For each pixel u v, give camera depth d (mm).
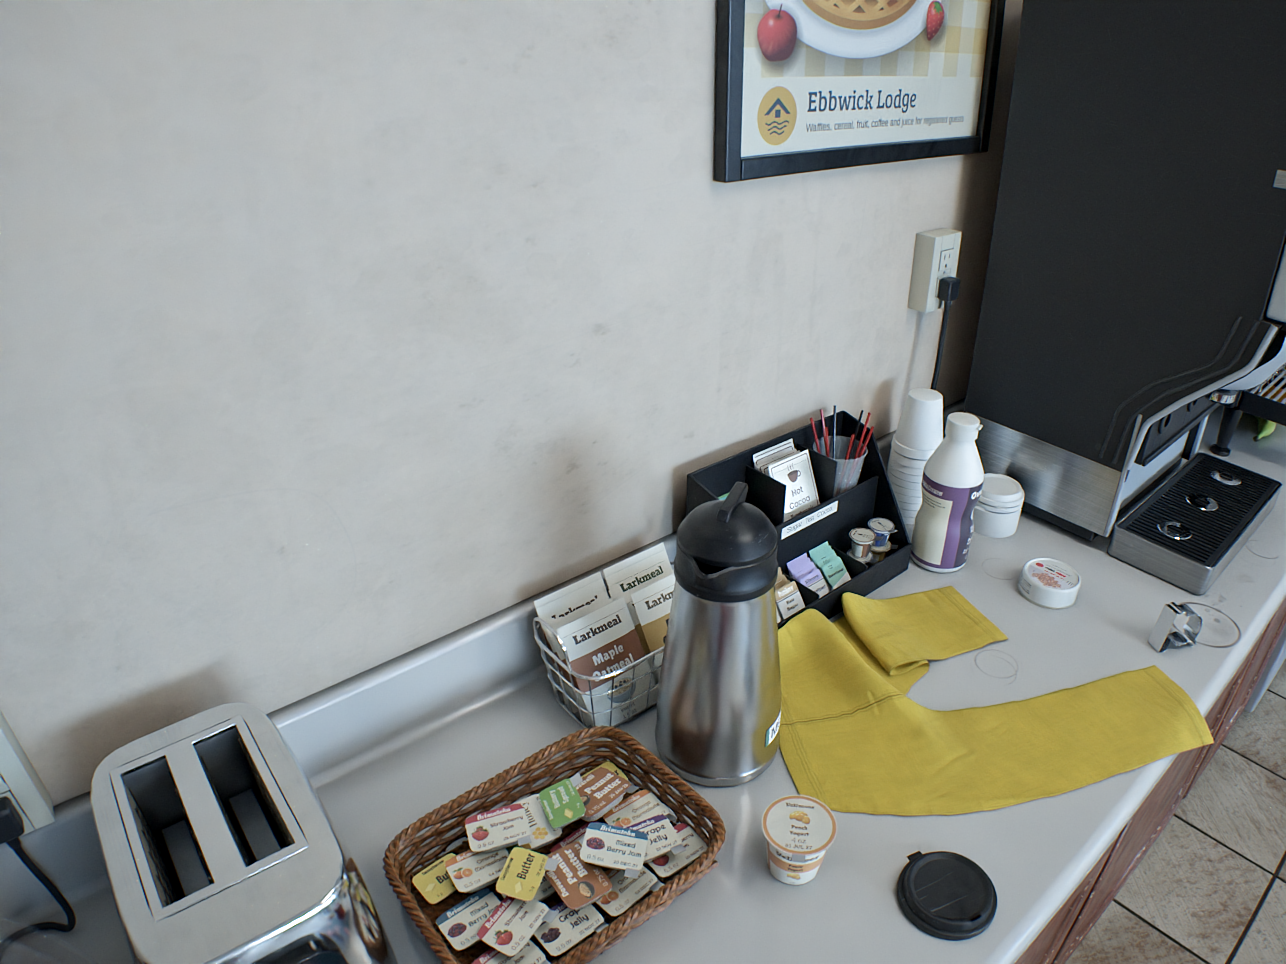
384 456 785
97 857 708
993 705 943
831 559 1136
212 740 658
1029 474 1276
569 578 1008
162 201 577
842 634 1008
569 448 931
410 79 662
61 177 526
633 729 926
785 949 688
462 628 926
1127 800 814
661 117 838
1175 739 881
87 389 590
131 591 669
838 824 807
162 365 622
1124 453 1140
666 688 835
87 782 698
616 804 803
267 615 764
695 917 718
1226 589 1127
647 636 961
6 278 526
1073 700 943
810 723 928
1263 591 1119
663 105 833
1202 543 1145
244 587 738
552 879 715
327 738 838
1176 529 1179
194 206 593
